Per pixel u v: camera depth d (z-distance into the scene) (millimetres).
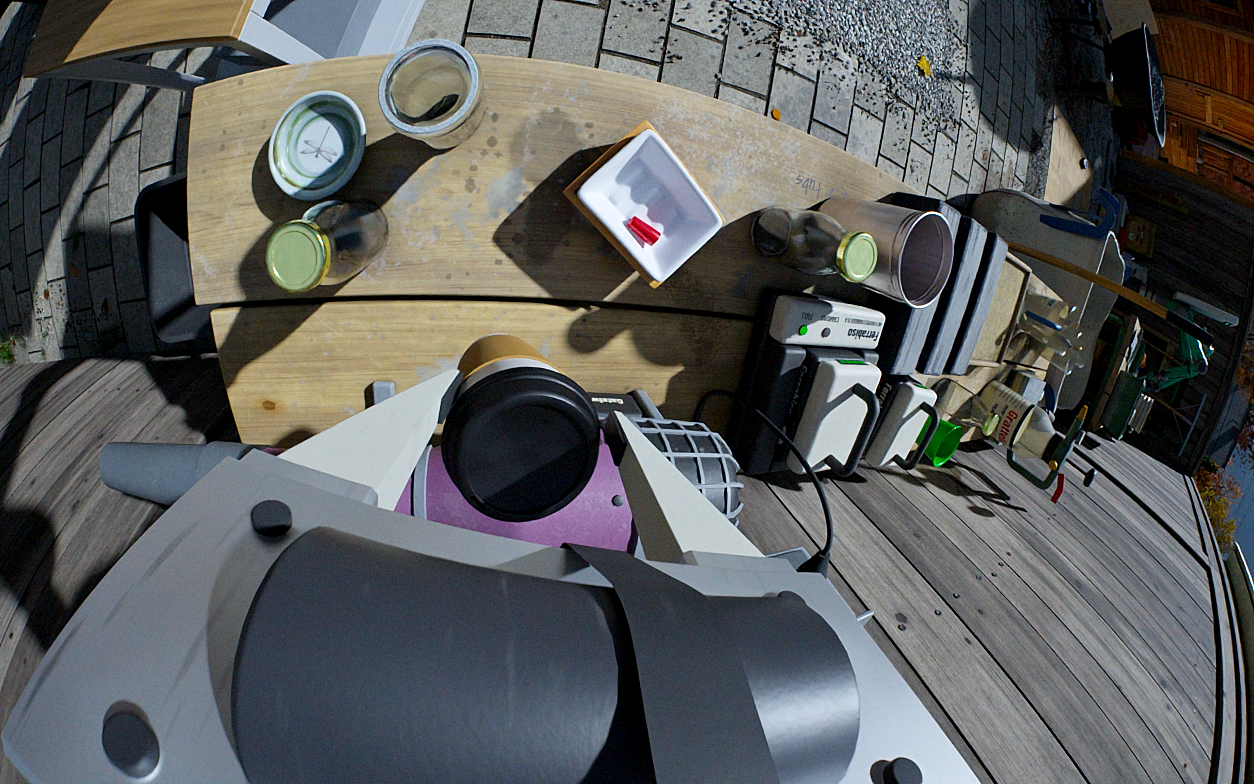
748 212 404
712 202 353
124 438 361
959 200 1253
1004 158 1215
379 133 265
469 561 51
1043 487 629
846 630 60
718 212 359
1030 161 1272
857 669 51
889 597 434
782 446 484
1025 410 646
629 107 320
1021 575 463
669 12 731
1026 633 355
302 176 250
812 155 388
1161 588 358
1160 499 786
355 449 81
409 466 100
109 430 355
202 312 670
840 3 764
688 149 354
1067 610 378
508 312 384
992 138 1148
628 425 166
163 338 555
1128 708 175
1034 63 971
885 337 484
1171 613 284
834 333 438
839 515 580
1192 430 1199
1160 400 1503
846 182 415
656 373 467
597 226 335
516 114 296
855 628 61
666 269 363
